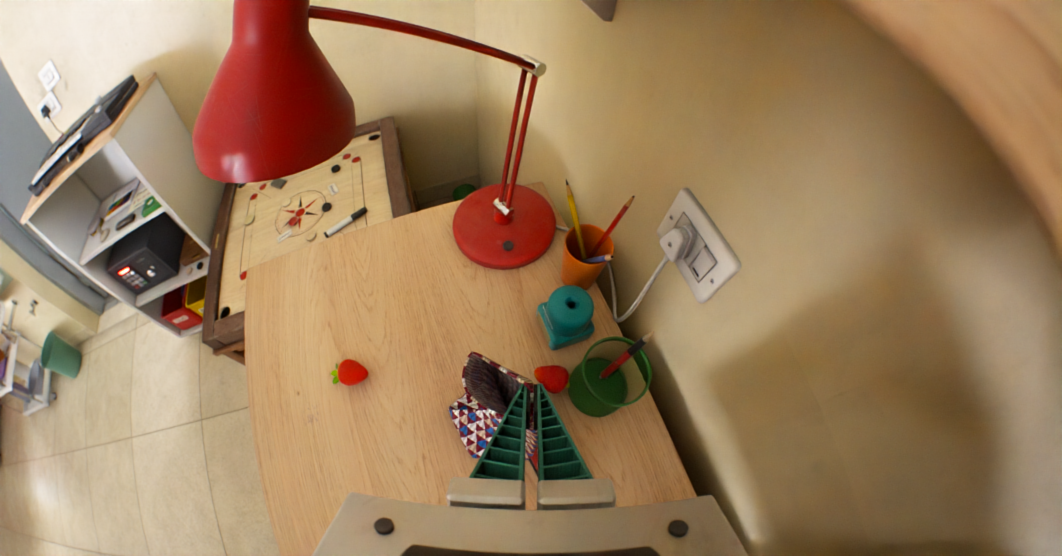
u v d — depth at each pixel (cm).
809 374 25.6
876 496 18.0
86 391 78.4
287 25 13.8
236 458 91.4
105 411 79.1
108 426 76.5
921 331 14.5
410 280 51.7
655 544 7.7
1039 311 5.4
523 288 52.9
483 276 53.2
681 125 32.8
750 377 33.6
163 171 57.5
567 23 44.9
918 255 14.0
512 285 52.9
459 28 89.5
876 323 18.2
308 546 31.7
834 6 12.8
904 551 13.6
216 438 92.7
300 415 40.1
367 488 37.2
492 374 27.0
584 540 8.1
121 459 72.3
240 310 70.0
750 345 32.7
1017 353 7.0
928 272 13.5
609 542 8.0
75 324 79.0
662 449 43.3
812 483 25.8
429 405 43.4
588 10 38.8
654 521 8.6
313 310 47.6
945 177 10.7
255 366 42.1
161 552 60.0
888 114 13.1
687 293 41.3
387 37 82.6
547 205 57.9
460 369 46.2
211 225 82.9
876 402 18.7
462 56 99.0
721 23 22.4
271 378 41.7
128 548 52.1
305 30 15.5
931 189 12.0
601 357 47.1
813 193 21.3
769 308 29.1
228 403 100.4
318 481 36.4
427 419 42.5
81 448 62.9
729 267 32.0
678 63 29.4
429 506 9.1
